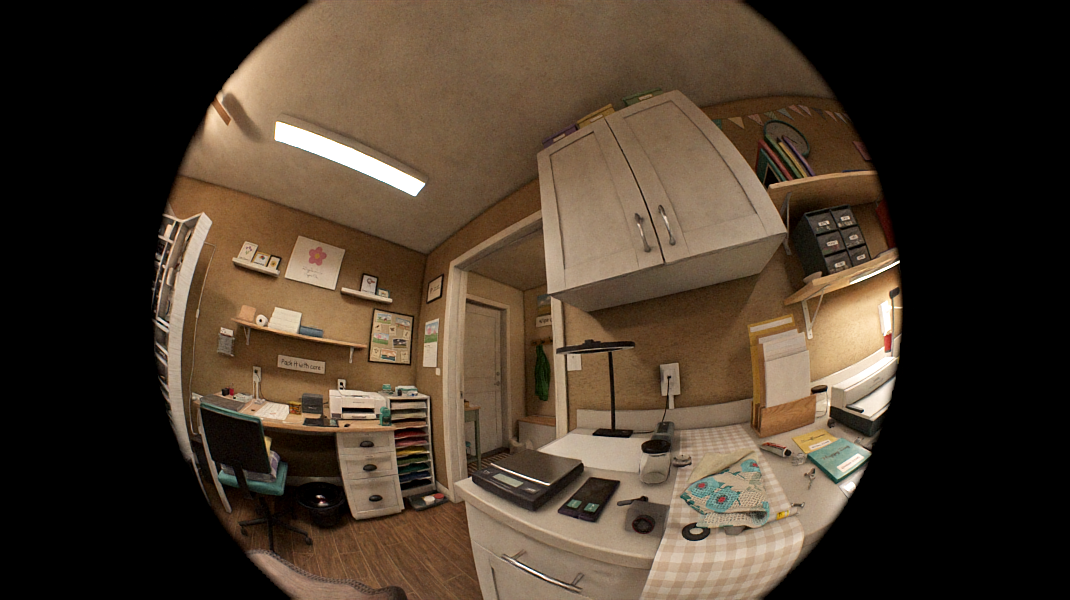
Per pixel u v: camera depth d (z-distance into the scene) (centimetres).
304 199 110.7
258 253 86.8
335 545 39.4
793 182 25.7
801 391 24.1
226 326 57.9
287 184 88.1
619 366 81.4
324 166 91.3
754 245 35.3
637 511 19.8
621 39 41.8
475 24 37.9
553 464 42.3
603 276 60.4
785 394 27.8
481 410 261.1
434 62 53.6
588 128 74.5
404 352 191.7
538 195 132.5
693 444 43.2
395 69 50.8
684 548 11.3
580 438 67.7
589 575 16.9
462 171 127.7
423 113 81.0
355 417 109.4
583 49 51.2
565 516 26.1
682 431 55.4
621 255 57.8
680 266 50.3
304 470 83.6
